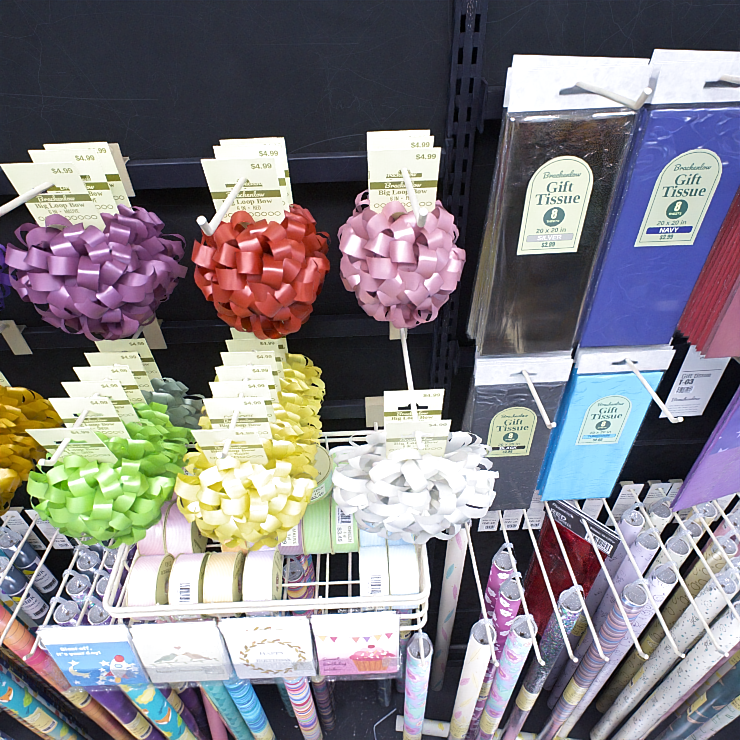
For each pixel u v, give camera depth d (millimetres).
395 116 553
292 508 516
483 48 505
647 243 567
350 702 1472
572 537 921
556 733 1219
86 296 455
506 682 872
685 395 778
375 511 500
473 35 497
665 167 514
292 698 869
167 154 571
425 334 742
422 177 436
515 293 595
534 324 625
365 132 563
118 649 654
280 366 615
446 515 506
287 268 446
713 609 847
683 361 790
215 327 683
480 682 861
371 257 471
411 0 488
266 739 1033
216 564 672
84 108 539
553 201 525
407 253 444
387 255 455
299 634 645
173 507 734
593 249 563
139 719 1023
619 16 501
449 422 462
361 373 786
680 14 502
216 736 1264
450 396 822
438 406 512
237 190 392
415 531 515
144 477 534
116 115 544
